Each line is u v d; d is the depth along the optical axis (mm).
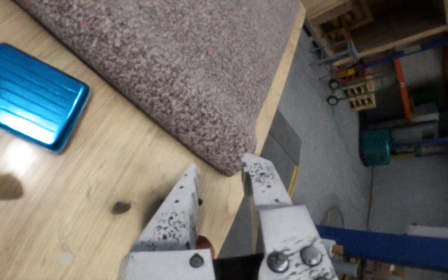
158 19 217
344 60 2906
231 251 1307
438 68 2968
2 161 123
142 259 53
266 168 101
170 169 230
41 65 135
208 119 223
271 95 378
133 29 176
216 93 248
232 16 309
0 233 113
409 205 3797
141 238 67
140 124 213
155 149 221
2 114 114
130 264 51
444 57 2672
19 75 123
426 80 3336
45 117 137
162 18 222
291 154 1929
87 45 158
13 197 126
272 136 1746
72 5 138
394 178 4499
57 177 153
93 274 158
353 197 3467
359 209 3781
